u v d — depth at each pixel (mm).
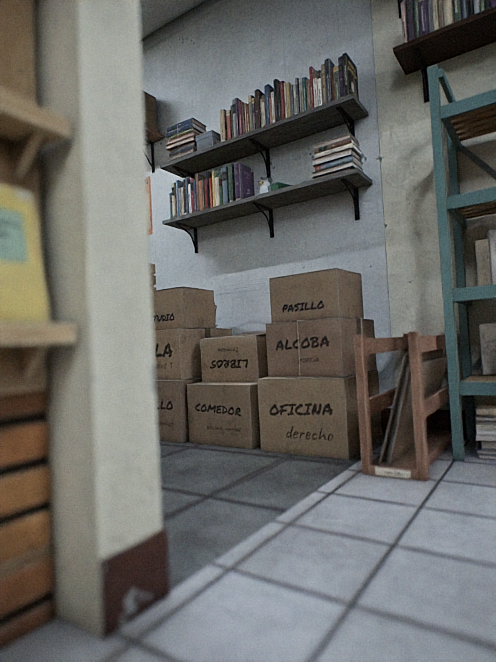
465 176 2145
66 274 839
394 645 727
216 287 2984
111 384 830
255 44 2813
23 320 766
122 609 812
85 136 816
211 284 3008
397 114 2323
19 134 801
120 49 900
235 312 2897
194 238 3080
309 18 2604
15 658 743
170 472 1820
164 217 3250
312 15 2594
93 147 829
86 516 805
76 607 821
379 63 2376
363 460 1660
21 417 827
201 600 885
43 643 778
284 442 2030
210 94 3013
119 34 900
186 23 3133
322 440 1935
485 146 2097
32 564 818
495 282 1881
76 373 822
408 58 2160
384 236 2361
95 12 853
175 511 1379
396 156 2326
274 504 1396
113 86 879
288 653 721
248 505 1399
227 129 2682
